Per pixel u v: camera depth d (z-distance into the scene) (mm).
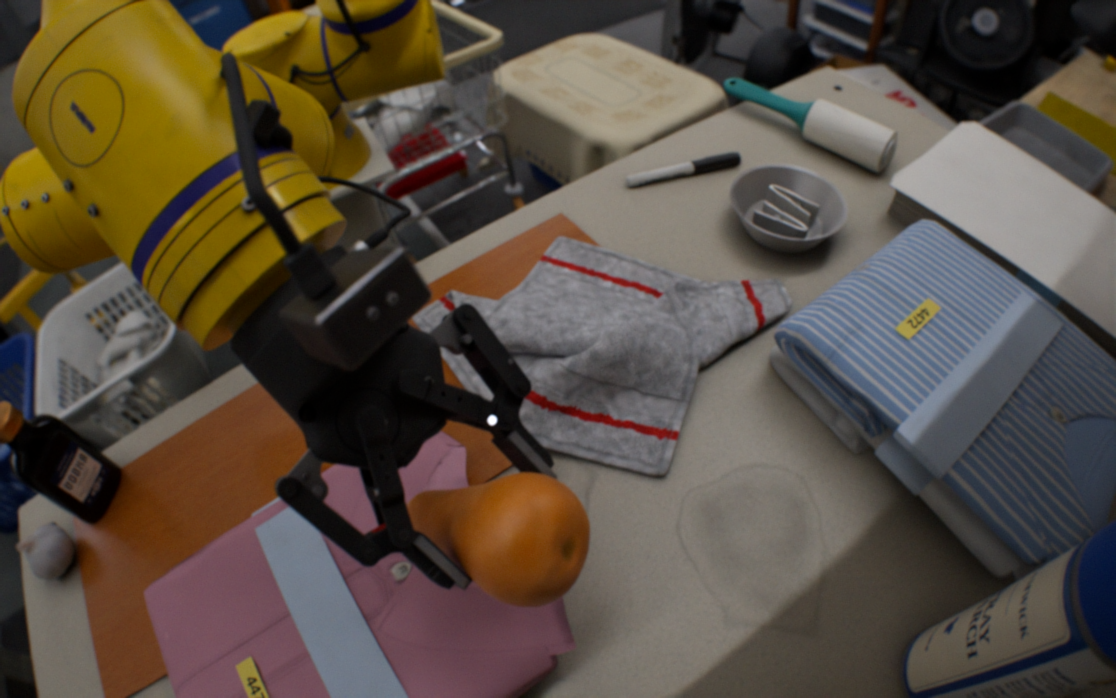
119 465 492
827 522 391
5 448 1455
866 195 590
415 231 2001
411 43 837
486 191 2087
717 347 478
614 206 618
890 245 465
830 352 397
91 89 200
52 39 192
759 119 694
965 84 1627
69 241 339
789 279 530
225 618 359
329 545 387
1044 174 519
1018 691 210
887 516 386
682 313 498
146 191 212
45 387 1401
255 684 329
